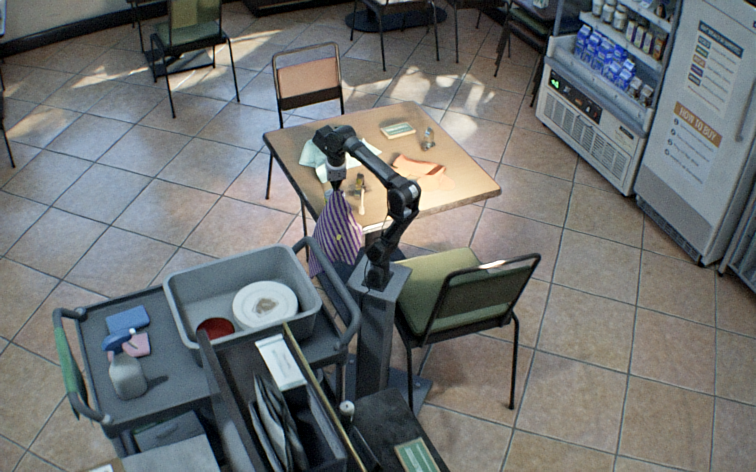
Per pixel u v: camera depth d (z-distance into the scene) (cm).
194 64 491.7
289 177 280.0
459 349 310.4
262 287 211.5
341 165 225.1
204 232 360.9
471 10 588.5
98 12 534.2
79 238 353.6
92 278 332.6
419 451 173.9
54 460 255.2
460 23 565.6
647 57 364.5
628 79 384.6
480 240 364.7
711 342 316.0
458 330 263.7
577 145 418.8
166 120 439.4
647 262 357.3
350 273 339.6
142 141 421.2
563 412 285.9
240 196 383.8
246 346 151.1
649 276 349.4
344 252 259.1
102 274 335.0
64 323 309.8
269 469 128.9
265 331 191.9
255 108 452.0
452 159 292.5
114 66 495.5
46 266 337.0
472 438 275.9
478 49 530.5
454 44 534.2
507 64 514.0
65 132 428.3
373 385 270.6
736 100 292.5
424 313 261.9
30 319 310.0
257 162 407.6
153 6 553.4
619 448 272.1
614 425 280.8
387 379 280.4
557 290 339.7
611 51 394.2
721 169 314.9
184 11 403.0
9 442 258.4
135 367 178.7
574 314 328.1
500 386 295.7
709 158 320.6
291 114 447.9
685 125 329.9
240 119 441.7
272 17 561.2
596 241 368.1
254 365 147.3
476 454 270.2
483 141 433.4
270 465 129.5
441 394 291.9
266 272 217.1
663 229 378.4
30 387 280.8
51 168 399.0
